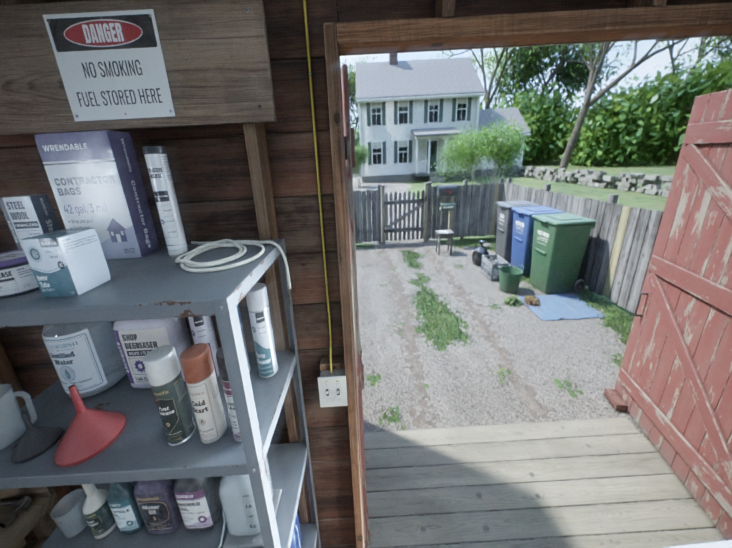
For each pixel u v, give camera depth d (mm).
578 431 2380
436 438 2385
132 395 840
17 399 1114
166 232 747
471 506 1918
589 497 1932
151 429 728
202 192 925
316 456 1273
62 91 738
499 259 5416
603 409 2568
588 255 4604
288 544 832
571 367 3073
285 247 893
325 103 856
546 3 795
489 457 2217
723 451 1693
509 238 5745
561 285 4563
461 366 3174
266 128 873
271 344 868
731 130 1709
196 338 834
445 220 7524
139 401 817
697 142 1924
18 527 1066
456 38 749
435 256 6544
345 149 932
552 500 1927
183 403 679
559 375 2977
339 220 872
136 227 758
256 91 748
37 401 837
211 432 678
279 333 984
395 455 2269
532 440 2327
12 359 1094
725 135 1743
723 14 736
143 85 737
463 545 1731
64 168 701
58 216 938
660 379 2183
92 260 586
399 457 2252
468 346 3488
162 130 868
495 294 4689
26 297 563
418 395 2822
